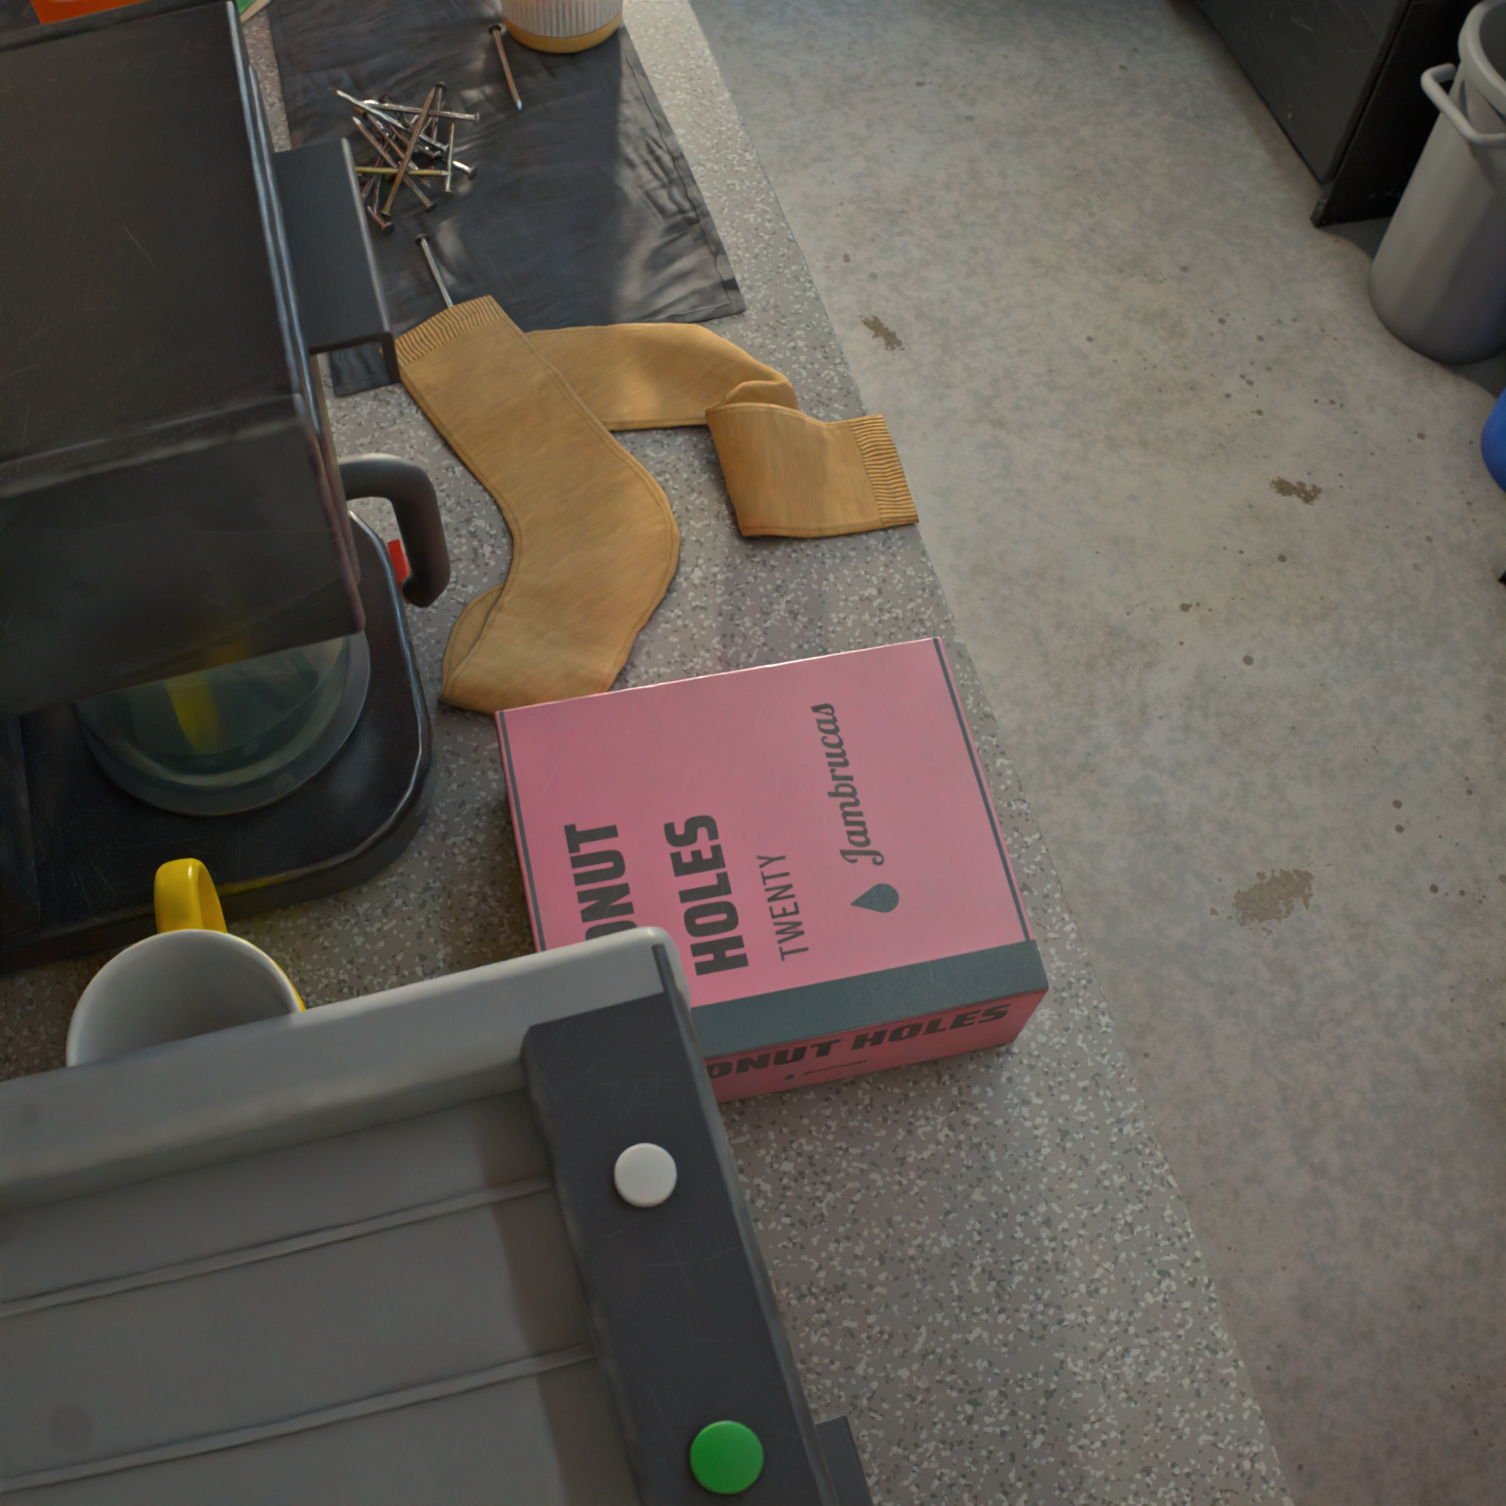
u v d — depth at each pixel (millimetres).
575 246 891
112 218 470
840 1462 554
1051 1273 652
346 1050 440
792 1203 662
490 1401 427
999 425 1991
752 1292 415
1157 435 1996
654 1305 413
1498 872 1744
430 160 906
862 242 2121
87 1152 425
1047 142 2227
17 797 661
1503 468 1963
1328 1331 1513
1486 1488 1441
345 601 518
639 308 872
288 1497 412
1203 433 2001
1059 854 1735
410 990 450
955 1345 638
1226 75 2320
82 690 516
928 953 640
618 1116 435
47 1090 430
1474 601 1907
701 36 978
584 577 788
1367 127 2015
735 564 801
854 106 2242
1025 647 1849
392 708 716
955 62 2297
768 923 643
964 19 2344
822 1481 394
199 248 465
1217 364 2054
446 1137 460
